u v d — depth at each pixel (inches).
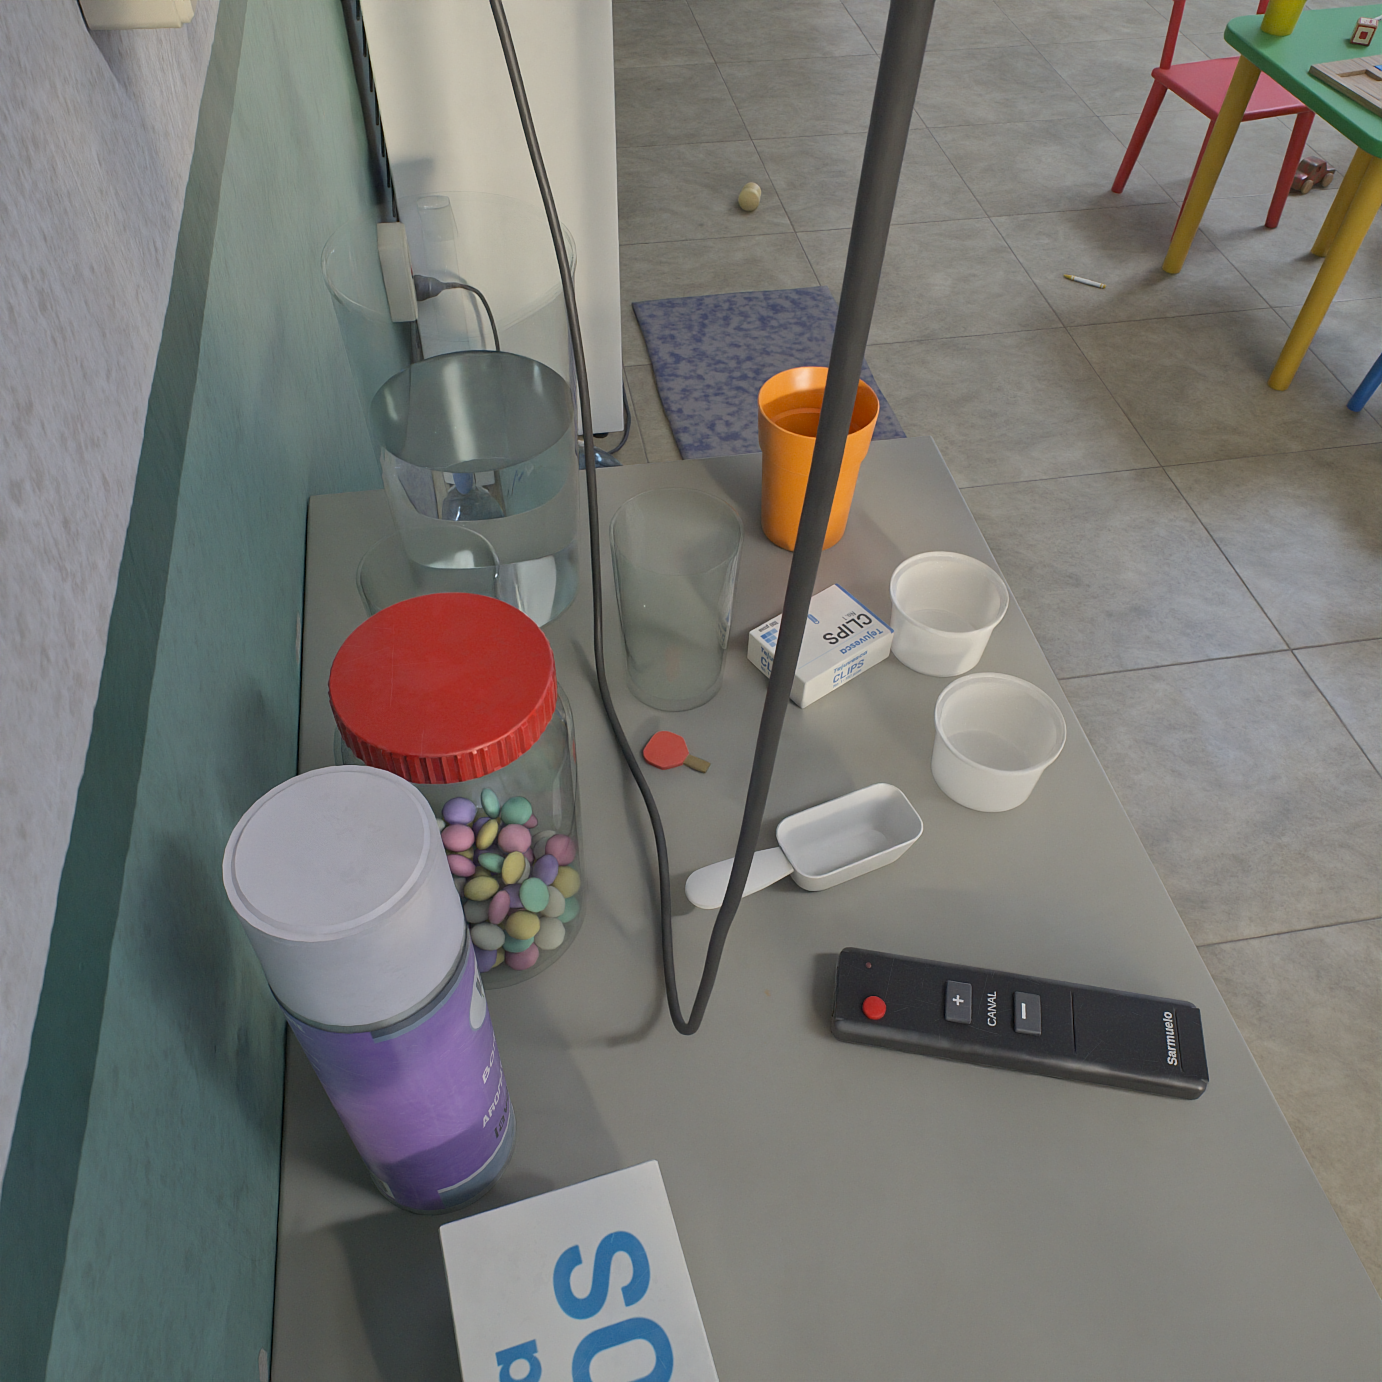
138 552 16.91
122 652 15.68
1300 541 78.95
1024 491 81.77
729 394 88.04
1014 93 123.90
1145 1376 18.50
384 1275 19.16
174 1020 15.90
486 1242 16.48
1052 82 125.84
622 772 25.86
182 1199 15.39
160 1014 15.40
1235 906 60.49
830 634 27.43
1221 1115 21.20
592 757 26.11
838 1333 18.76
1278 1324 19.03
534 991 22.43
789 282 98.89
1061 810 25.47
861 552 30.70
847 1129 20.86
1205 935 59.34
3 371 13.08
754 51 129.51
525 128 20.83
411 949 13.73
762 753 10.85
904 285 98.98
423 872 13.40
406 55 62.67
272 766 23.58
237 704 21.43
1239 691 70.11
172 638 17.99
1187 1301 19.21
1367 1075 54.82
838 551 30.71
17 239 14.01
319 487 34.15
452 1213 19.79
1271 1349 18.80
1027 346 93.43
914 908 23.80
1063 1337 18.81
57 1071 12.20
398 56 62.64
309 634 28.34
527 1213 16.73
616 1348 15.67
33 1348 11.05
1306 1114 53.54
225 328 24.62
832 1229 19.77
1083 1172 20.48
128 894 14.78
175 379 20.18
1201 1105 21.31
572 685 27.48
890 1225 19.83
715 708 27.12
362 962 13.31
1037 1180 20.37
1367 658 72.10
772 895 23.92
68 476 14.59
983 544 31.01
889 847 24.65
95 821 14.01
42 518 13.60
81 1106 12.67
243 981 19.48
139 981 14.79
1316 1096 54.10
